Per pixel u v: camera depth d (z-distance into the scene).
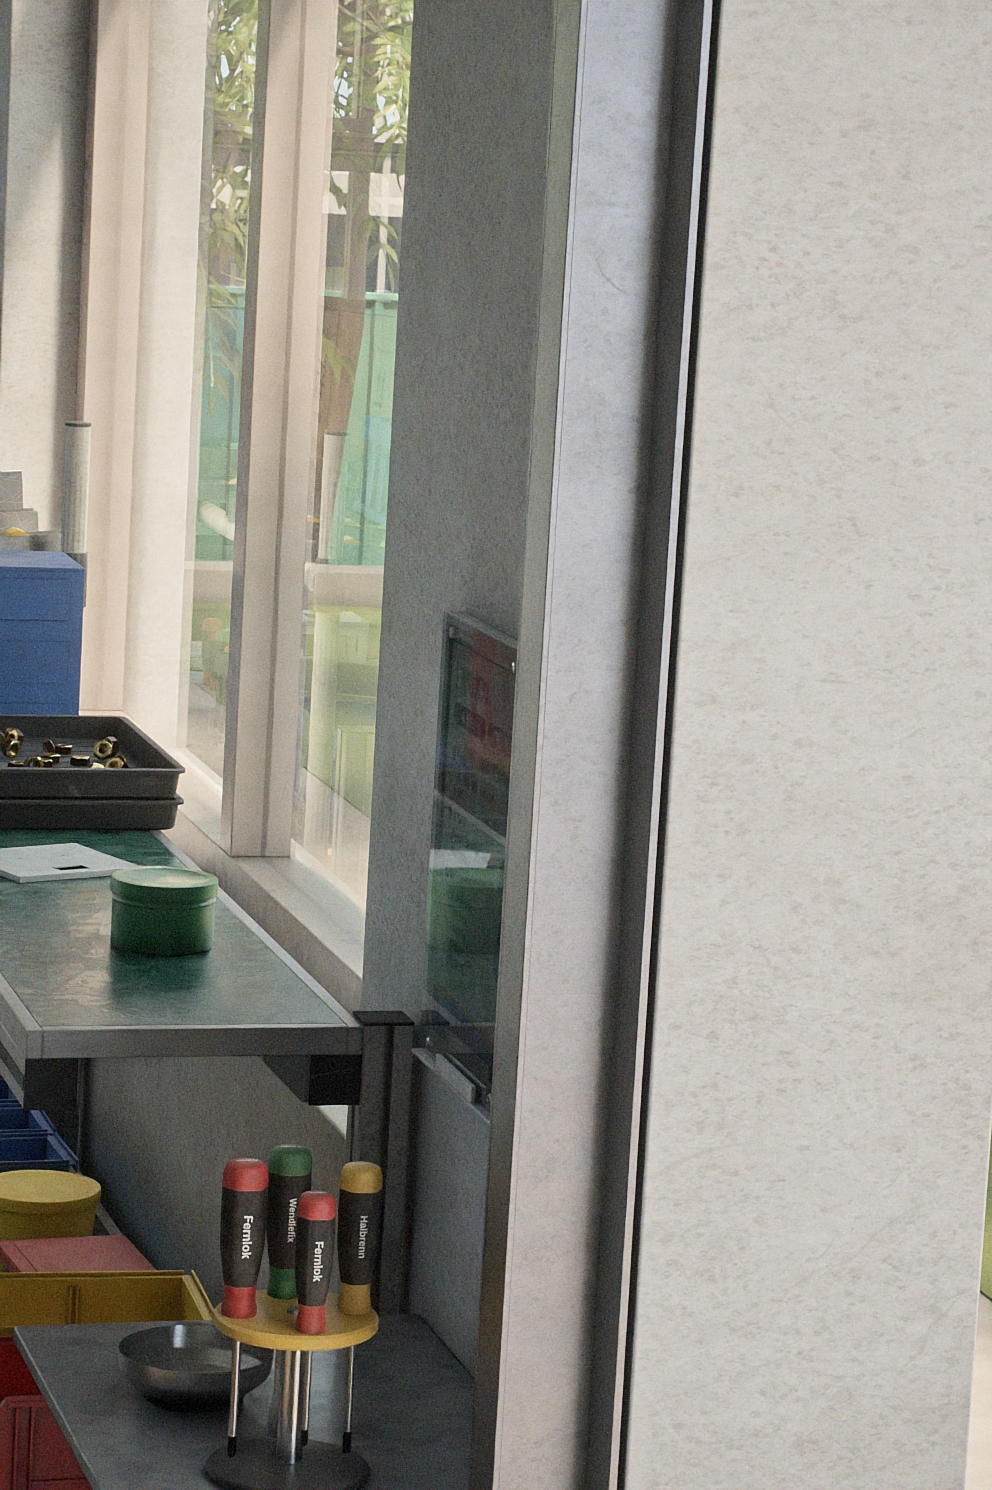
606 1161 2.795
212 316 20.621
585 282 2.691
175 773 3.983
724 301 2.667
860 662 2.734
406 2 18.989
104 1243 3.934
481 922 3.088
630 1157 2.750
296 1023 3.254
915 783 2.759
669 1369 2.783
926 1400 2.838
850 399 2.701
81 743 4.253
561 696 2.735
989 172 2.700
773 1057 2.765
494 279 3.112
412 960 3.316
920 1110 2.801
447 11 3.244
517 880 2.721
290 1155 2.890
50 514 5.264
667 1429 2.790
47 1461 3.290
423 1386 3.105
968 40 2.681
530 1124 2.780
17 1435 3.275
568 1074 2.781
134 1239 4.359
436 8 3.274
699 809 2.721
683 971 2.738
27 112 5.172
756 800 2.731
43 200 5.195
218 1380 2.997
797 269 2.677
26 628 4.328
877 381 2.704
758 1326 2.795
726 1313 2.787
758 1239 2.785
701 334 2.667
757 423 2.687
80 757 4.134
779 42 2.648
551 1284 2.803
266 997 3.335
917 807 2.763
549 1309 2.806
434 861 3.207
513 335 3.063
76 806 3.968
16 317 5.211
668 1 2.674
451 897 3.167
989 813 2.777
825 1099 2.781
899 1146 2.801
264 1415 3.021
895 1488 2.843
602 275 2.693
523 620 2.713
